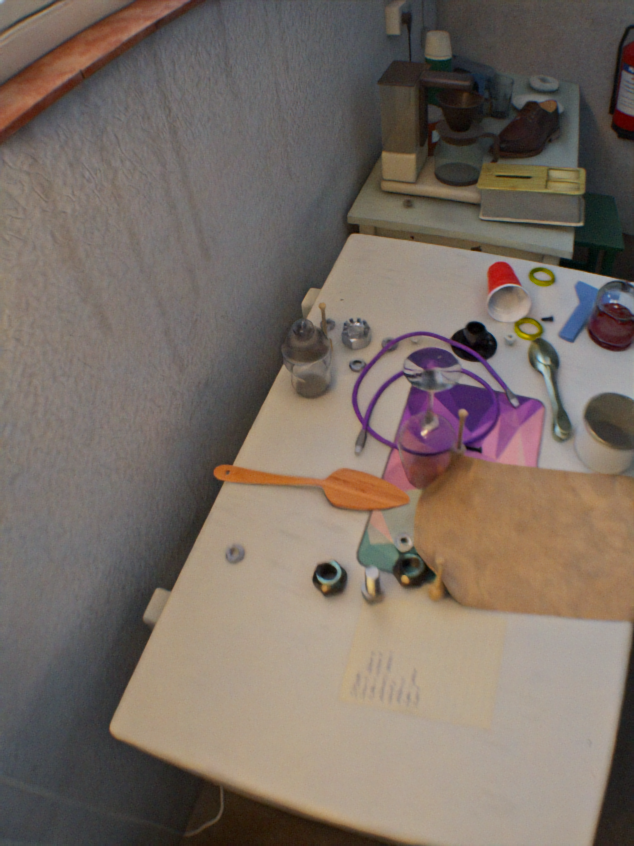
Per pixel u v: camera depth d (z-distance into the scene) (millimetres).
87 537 804
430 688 739
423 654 767
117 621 916
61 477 727
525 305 1082
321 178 1343
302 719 732
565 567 813
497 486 899
